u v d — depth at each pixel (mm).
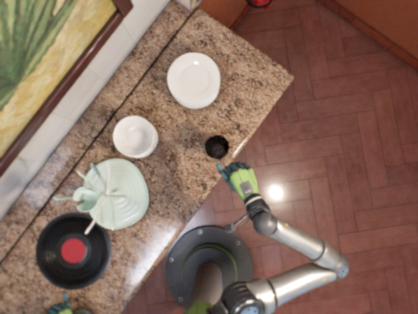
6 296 1490
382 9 2188
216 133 1537
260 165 2435
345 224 2403
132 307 2368
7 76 951
